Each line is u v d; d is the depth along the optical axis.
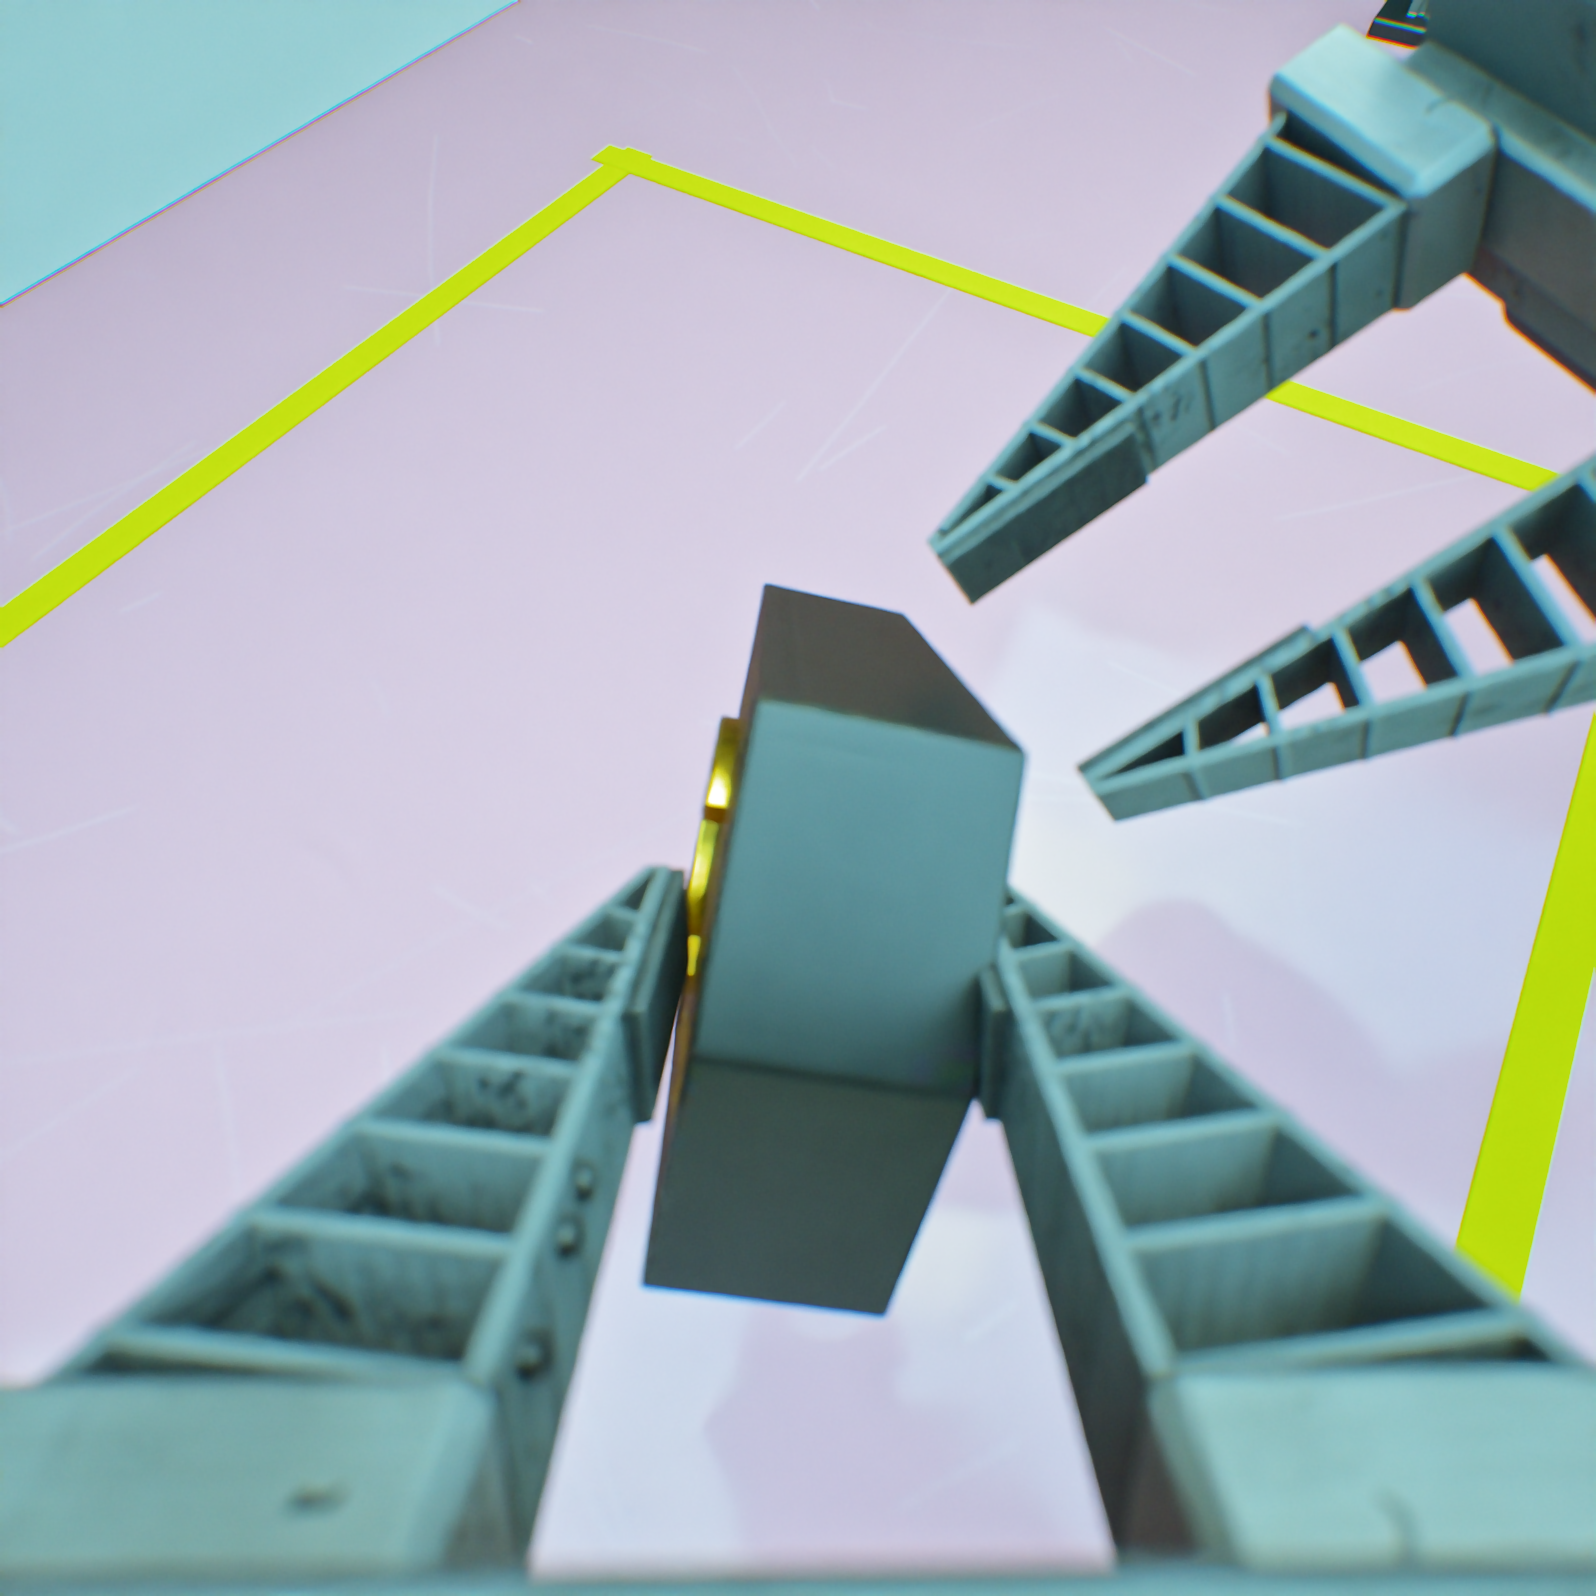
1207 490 0.491
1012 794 0.100
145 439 0.507
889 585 0.458
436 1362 0.067
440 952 0.365
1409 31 0.723
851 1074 0.095
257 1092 0.338
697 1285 0.109
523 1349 0.058
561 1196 0.068
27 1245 0.313
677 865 0.384
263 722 0.417
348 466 0.497
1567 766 0.409
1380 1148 0.331
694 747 0.412
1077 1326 0.068
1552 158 0.114
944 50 0.725
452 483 0.491
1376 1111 0.337
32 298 0.567
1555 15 0.107
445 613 0.448
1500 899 0.378
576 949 0.100
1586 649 0.099
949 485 0.492
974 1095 0.096
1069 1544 0.276
